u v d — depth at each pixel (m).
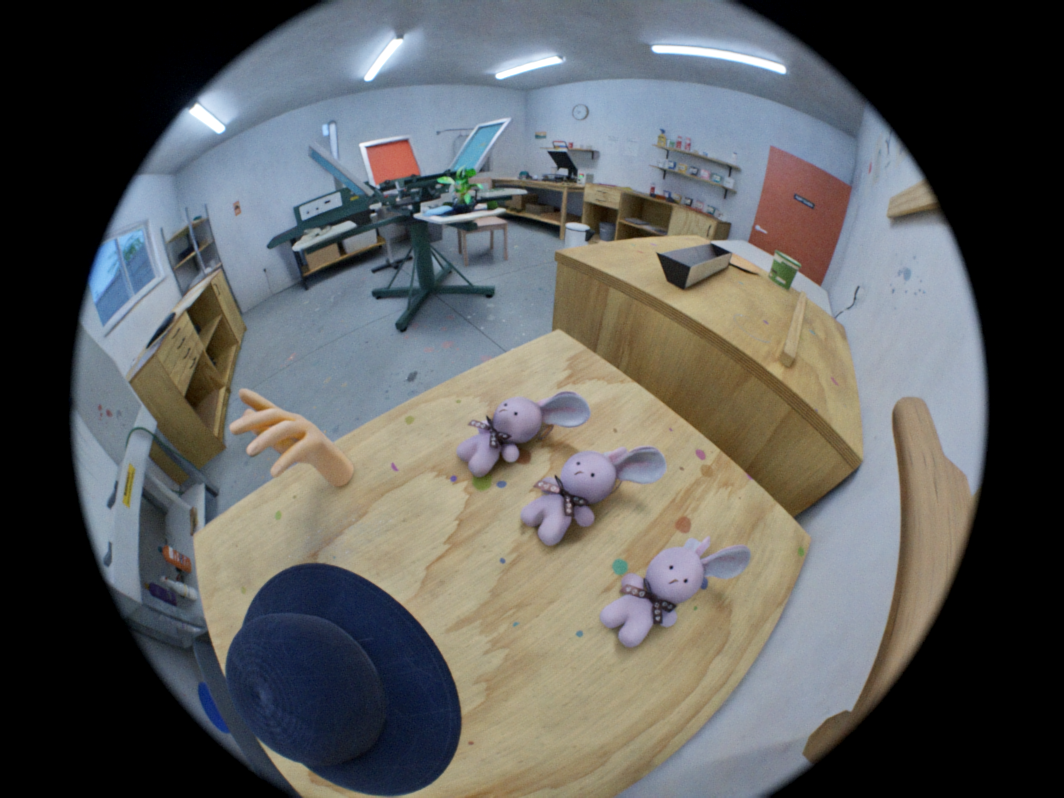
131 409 0.371
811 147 0.893
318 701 0.088
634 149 2.573
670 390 0.530
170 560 0.406
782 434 0.355
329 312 2.304
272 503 0.290
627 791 0.078
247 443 1.274
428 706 0.156
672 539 0.293
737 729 0.090
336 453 0.295
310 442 0.225
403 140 1.699
